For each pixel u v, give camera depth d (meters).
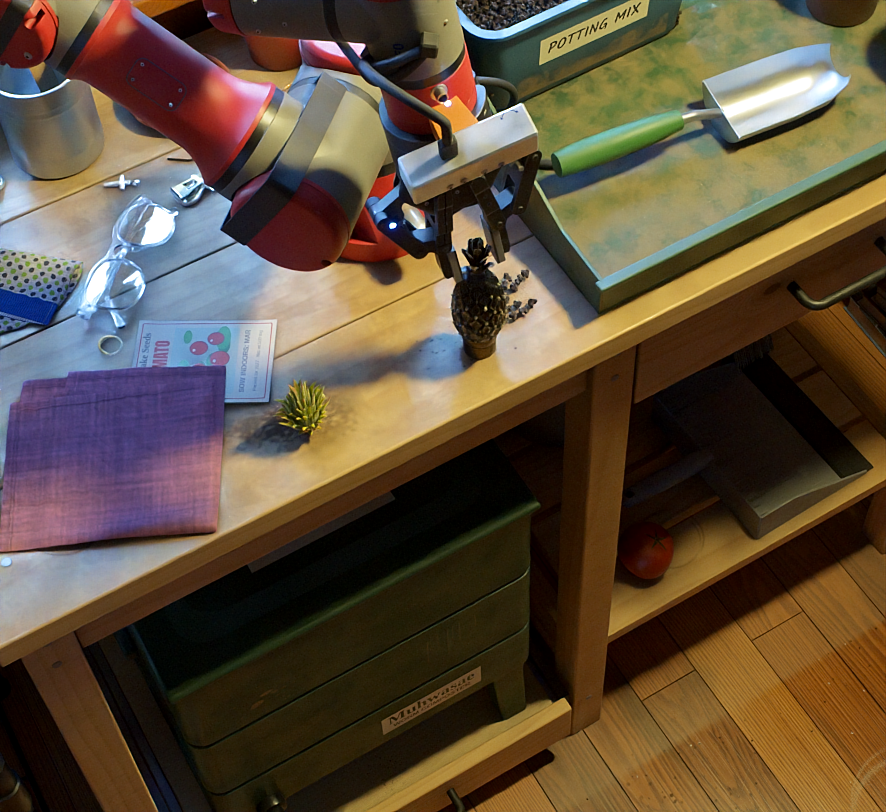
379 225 1.156
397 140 1.097
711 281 1.357
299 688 1.526
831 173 1.366
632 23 1.475
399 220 1.161
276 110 1.176
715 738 1.976
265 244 1.213
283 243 1.205
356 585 1.471
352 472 1.262
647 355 1.412
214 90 1.168
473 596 1.582
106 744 1.393
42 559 1.220
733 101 1.460
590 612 1.743
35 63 1.139
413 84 1.053
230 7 1.045
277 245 1.209
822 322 2.340
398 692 1.648
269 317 1.348
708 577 1.871
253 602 1.458
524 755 1.890
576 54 1.464
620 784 1.946
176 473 1.255
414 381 1.306
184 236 1.402
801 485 1.935
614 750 1.971
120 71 1.148
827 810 1.920
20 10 1.099
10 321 1.349
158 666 1.430
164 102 1.160
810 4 1.526
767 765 1.954
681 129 1.408
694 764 1.958
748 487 1.936
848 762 1.954
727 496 1.911
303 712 1.566
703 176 1.420
